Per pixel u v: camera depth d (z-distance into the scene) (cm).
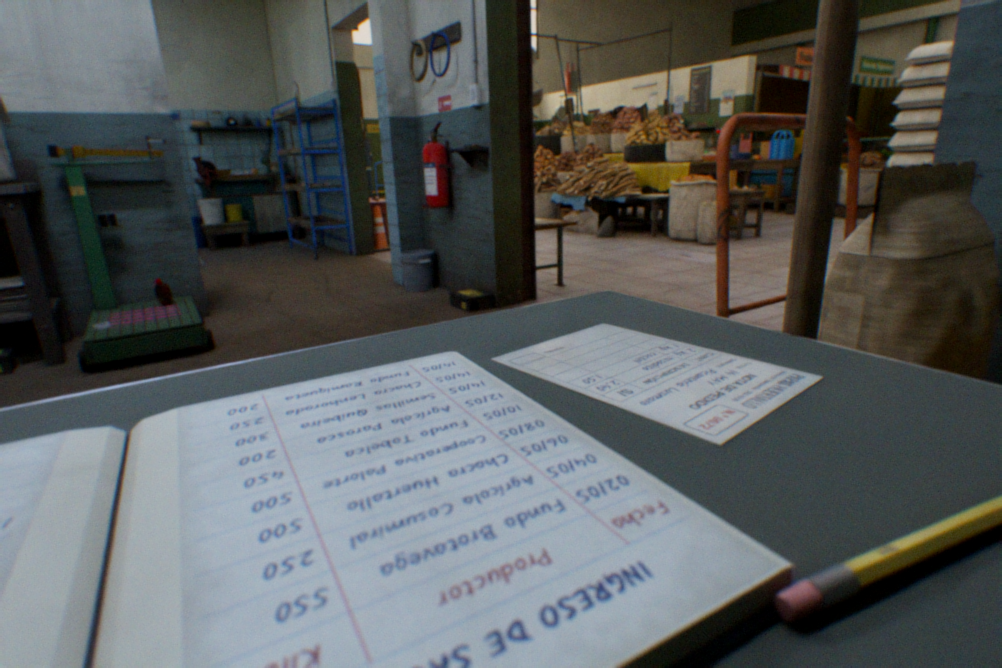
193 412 25.0
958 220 113.4
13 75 278.1
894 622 14.1
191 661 12.3
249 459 20.8
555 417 23.5
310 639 12.8
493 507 17.4
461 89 335.4
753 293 363.3
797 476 20.5
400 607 13.6
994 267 118.0
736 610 13.7
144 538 16.7
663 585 14.0
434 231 402.1
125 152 299.8
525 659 12.1
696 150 622.1
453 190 366.9
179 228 331.4
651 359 32.7
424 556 15.3
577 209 685.2
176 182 325.4
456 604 13.6
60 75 287.5
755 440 23.2
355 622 13.2
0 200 245.9
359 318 334.1
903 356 109.2
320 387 27.3
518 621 13.1
